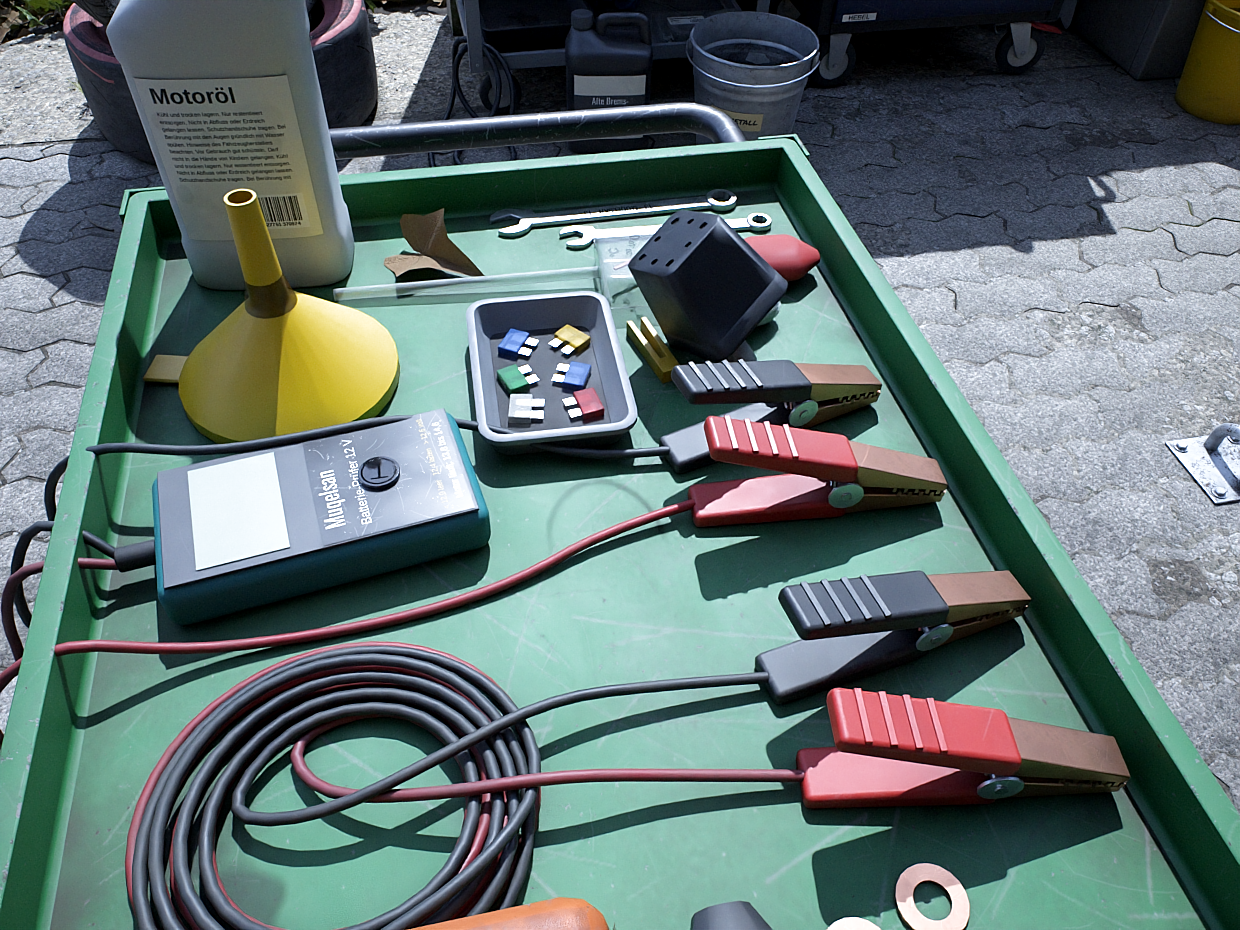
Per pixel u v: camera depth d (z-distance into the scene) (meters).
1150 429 1.658
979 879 0.372
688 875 0.370
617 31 2.116
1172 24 2.459
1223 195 2.186
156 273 0.611
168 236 0.637
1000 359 1.773
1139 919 0.364
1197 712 1.289
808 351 0.582
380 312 0.595
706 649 0.438
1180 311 1.886
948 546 0.483
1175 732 0.383
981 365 1.760
